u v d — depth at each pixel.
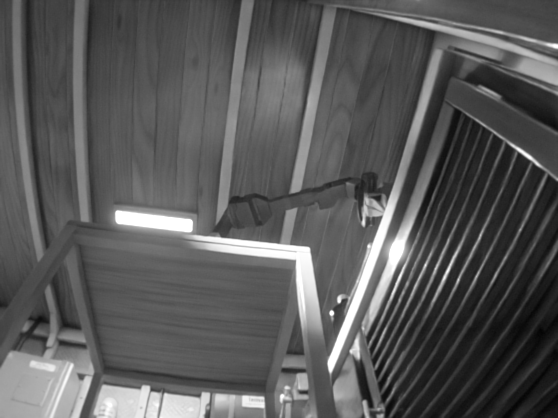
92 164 1.824
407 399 0.630
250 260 0.688
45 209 1.927
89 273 0.724
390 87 1.720
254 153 1.849
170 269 0.724
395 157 1.892
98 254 0.699
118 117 1.720
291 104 1.743
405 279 0.724
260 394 0.917
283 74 1.674
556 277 0.282
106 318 0.792
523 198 0.639
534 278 0.303
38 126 1.705
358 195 1.022
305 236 2.089
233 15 1.536
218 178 1.901
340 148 1.857
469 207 0.643
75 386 1.934
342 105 1.755
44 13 1.451
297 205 1.135
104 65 1.597
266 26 1.567
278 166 1.888
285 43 1.607
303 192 1.118
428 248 0.687
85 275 0.726
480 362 0.354
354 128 1.811
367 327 0.685
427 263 0.503
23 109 1.607
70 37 1.519
